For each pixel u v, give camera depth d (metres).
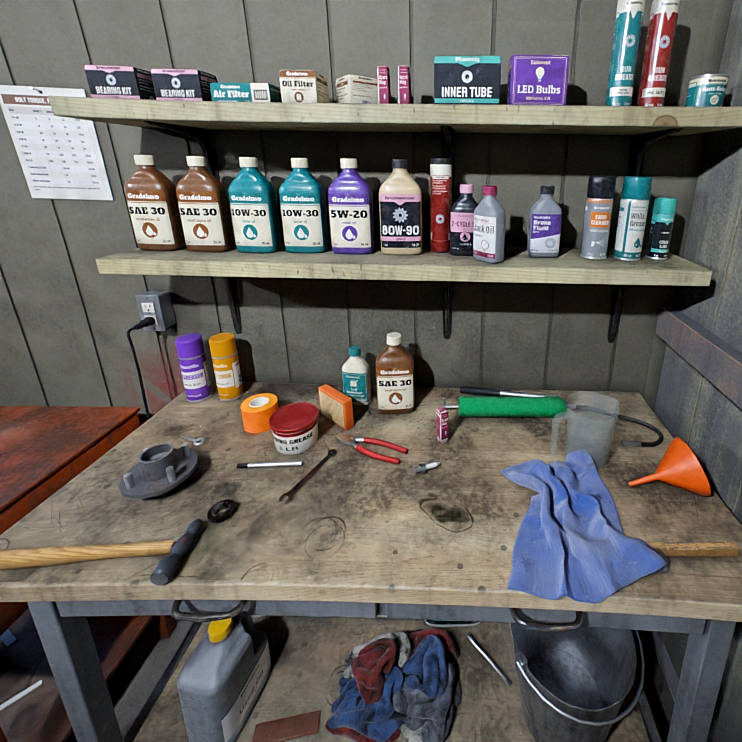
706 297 0.995
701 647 0.766
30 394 1.296
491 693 1.037
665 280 0.890
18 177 1.095
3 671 1.170
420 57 0.982
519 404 1.076
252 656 0.983
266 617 1.198
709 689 0.784
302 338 1.214
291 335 1.212
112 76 0.864
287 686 1.049
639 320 1.170
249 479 0.871
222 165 1.070
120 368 1.261
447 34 0.966
